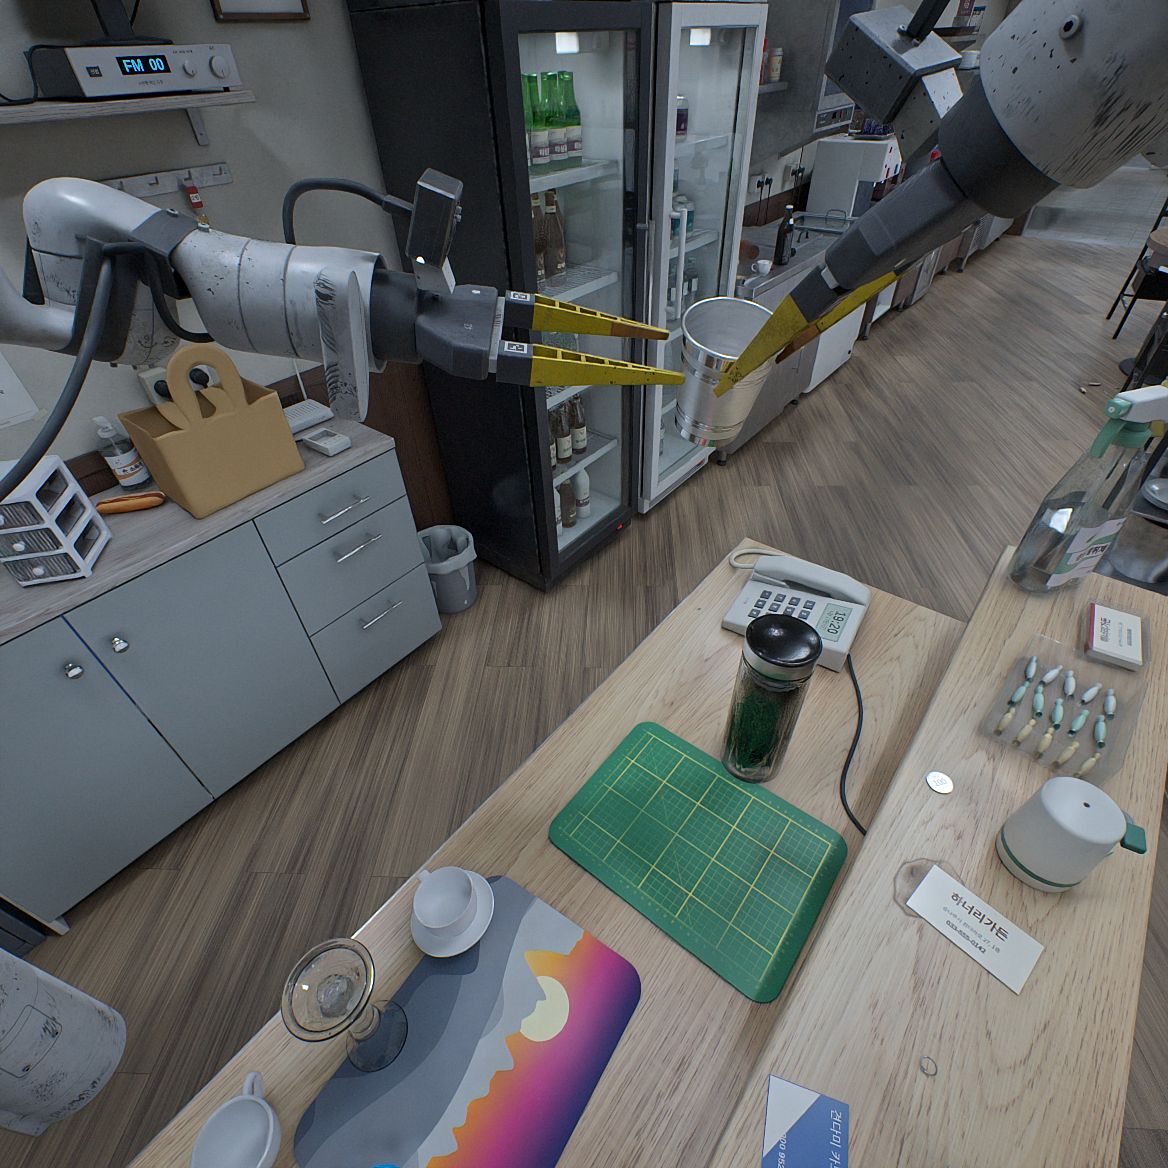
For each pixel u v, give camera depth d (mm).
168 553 1393
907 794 602
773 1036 461
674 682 921
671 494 3019
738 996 617
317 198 1714
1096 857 487
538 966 640
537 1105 556
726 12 1880
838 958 497
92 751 1438
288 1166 534
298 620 1745
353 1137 544
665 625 1011
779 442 3367
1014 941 501
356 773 1909
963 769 620
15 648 1237
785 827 744
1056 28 217
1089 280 5280
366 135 1749
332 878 1669
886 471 3109
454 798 1834
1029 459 3148
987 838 567
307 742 2002
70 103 1124
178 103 1212
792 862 712
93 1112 1313
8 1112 522
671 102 1848
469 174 1599
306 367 1879
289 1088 574
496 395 2005
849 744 831
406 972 643
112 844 1571
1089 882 535
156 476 1514
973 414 3533
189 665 1542
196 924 1592
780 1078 441
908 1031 460
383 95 1638
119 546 1400
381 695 2138
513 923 672
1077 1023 460
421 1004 618
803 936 653
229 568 1523
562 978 631
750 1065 575
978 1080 437
